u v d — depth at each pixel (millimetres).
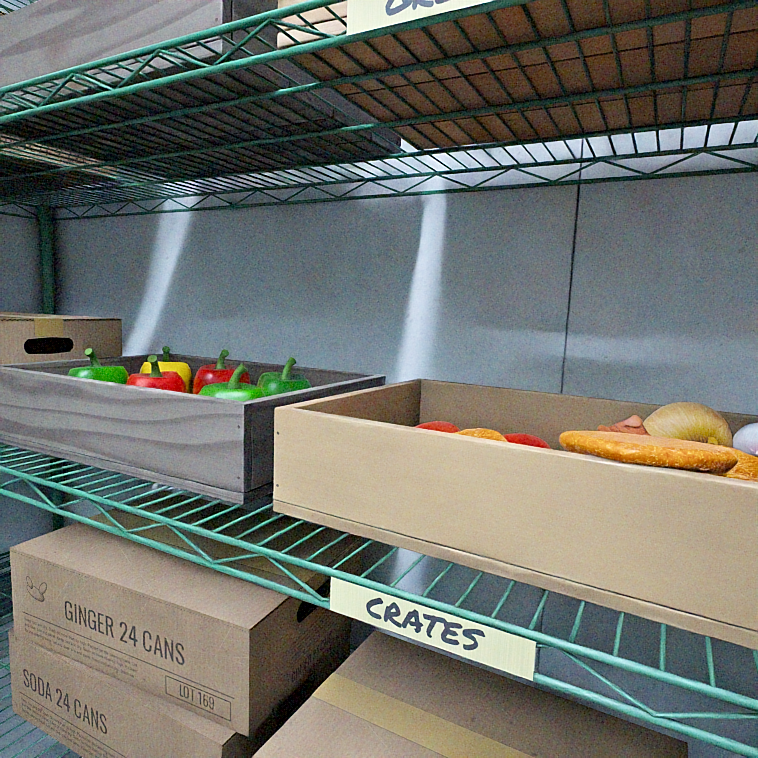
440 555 424
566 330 763
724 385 677
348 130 611
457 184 814
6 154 800
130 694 644
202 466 542
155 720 625
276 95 516
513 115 567
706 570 331
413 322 871
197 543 766
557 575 378
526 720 627
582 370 756
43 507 578
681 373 698
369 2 341
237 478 522
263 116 599
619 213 714
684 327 691
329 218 927
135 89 451
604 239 726
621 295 723
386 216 875
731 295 664
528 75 470
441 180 825
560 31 395
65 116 625
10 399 687
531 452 379
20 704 764
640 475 345
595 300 738
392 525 443
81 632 688
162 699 638
